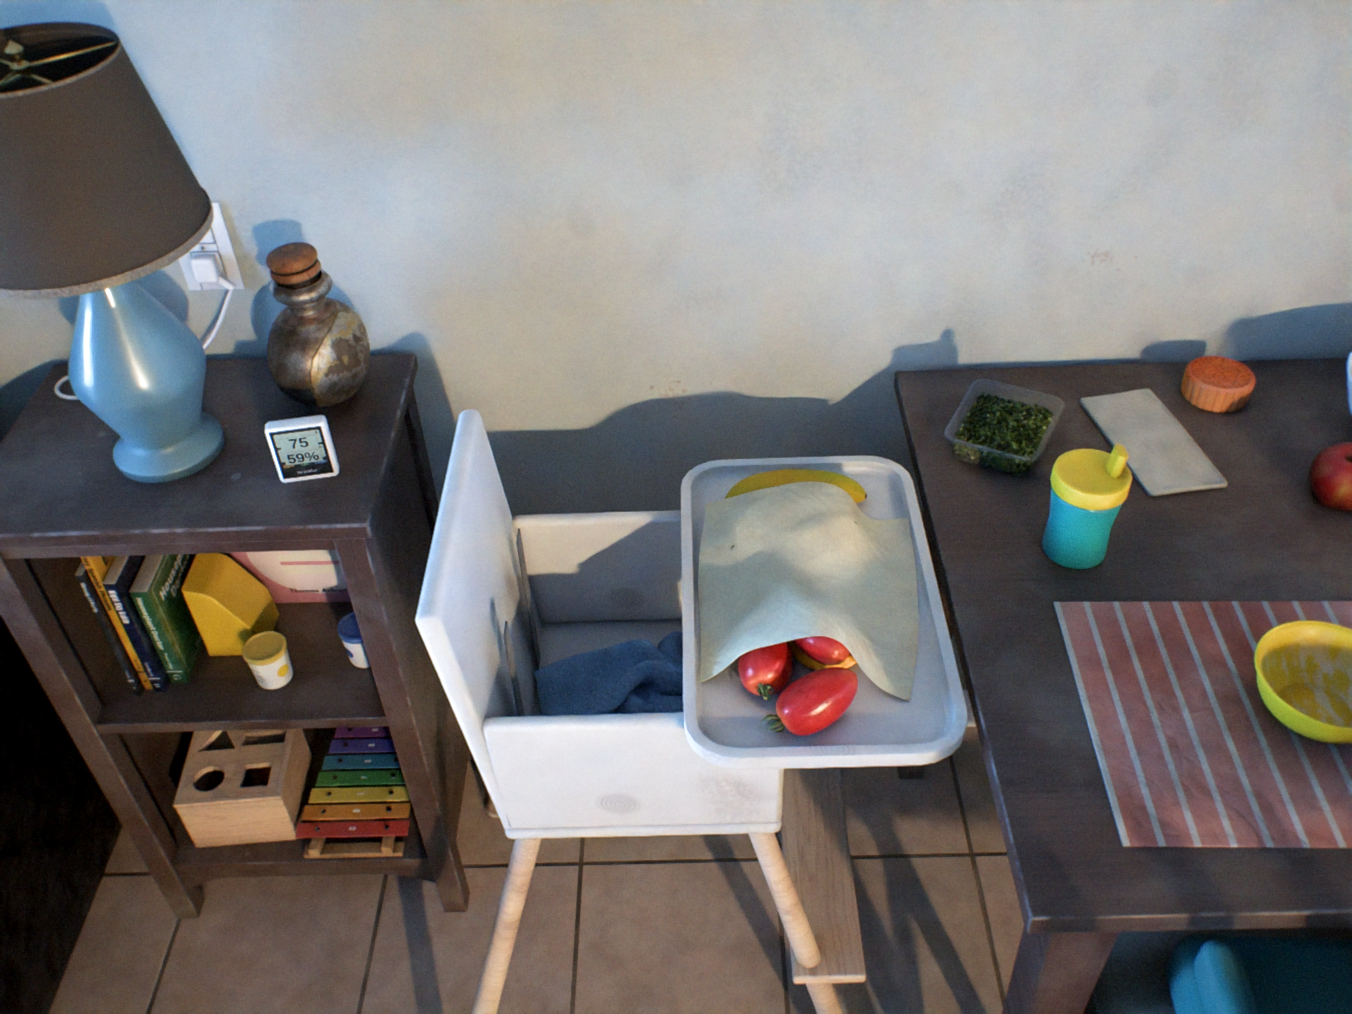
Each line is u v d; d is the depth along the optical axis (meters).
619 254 1.479
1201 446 1.432
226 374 1.525
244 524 1.307
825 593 1.226
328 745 1.908
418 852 1.756
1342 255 1.485
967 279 1.504
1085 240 1.469
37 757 1.642
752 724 1.164
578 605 1.500
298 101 1.350
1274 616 1.221
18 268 1.119
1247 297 1.523
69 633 1.514
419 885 1.874
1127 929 0.996
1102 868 1.016
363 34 1.302
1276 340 1.566
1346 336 1.563
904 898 1.830
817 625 1.159
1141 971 1.254
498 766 1.222
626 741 1.197
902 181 1.417
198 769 1.749
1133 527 1.330
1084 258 1.486
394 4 1.281
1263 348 1.574
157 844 1.713
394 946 1.799
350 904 1.854
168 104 1.352
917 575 1.307
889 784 1.986
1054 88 1.345
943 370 1.566
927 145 1.388
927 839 1.906
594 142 1.384
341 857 1.753
